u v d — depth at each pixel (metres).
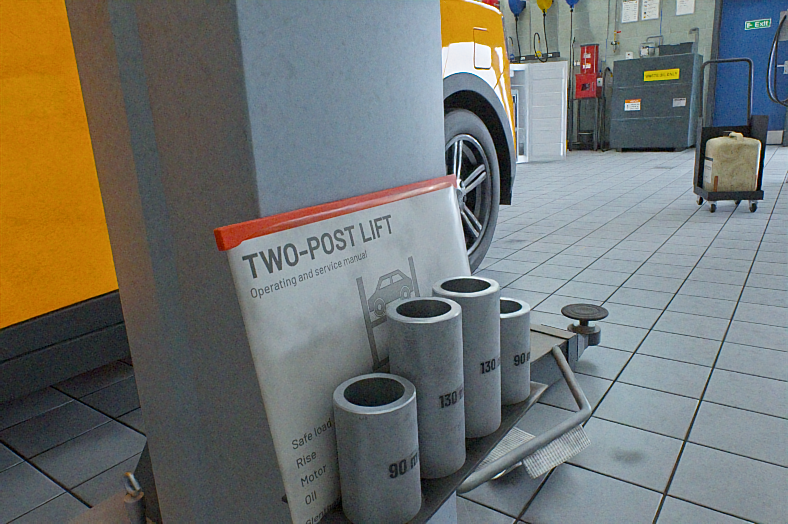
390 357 0.431
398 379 0.404
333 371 0.412
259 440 0.441
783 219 3.130
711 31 7.517
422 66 0.517
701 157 3.643
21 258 1.005
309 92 0.405
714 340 1.629
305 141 0.407
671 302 1.952
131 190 0.446
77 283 1.090
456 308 0.425
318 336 0.403
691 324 1.752
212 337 0.446
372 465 0.371
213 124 0.383
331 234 0.420
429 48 0.523
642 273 2.299
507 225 3.399
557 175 5.697
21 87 0.952
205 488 0.506
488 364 0.472
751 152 3.270
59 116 1.004
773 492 0.994
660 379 1.419
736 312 1.828
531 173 6.000
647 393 1.355
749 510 0.954
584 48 8.173
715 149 3.347
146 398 0.517
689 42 7.126
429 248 0.521
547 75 6.807
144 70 0.414
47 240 1.033
